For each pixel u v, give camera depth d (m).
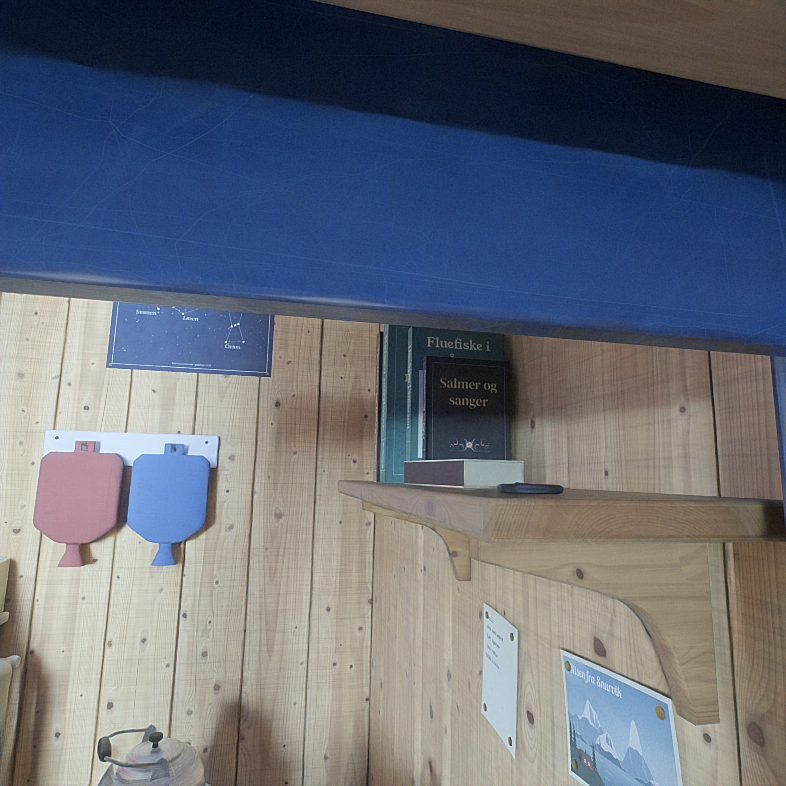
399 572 1.203
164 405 1.461
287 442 1.519
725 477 0.330
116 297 0.154
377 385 0.725
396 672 1.176
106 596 1.362
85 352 1.437
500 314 0.167
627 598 0.319
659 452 0.389
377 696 1.365
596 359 0.475
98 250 0.143
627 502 0.240
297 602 1.460
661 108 0.193
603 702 0.433
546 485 0.287
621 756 0.407
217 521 1.446
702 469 0.353
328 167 0.161
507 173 0.175
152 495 1.353
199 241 0.149
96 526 1.315
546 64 0.185
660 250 0.184
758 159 0.200
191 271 0.147
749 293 0.189
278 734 1.401
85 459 1.334
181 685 1.371
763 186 0.198
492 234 0.170
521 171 0.176
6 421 1.371
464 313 0.165
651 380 0.402
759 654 0.301
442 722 0.843
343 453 1.549
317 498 1.519
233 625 1.417
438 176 0.169
